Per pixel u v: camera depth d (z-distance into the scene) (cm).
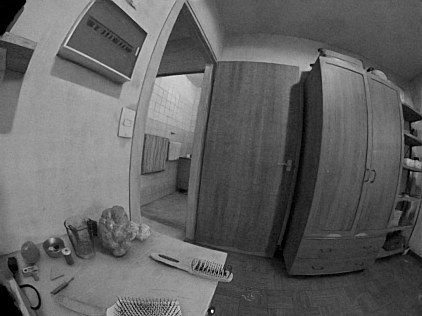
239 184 144.4
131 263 29.4
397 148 76.6
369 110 83.1
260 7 106.3
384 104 78.6
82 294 12.8
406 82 98.5
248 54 156.2
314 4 79.1
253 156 141.0
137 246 37.4
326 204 94.8
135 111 58.7
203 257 39.6
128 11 33.2
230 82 143.8
